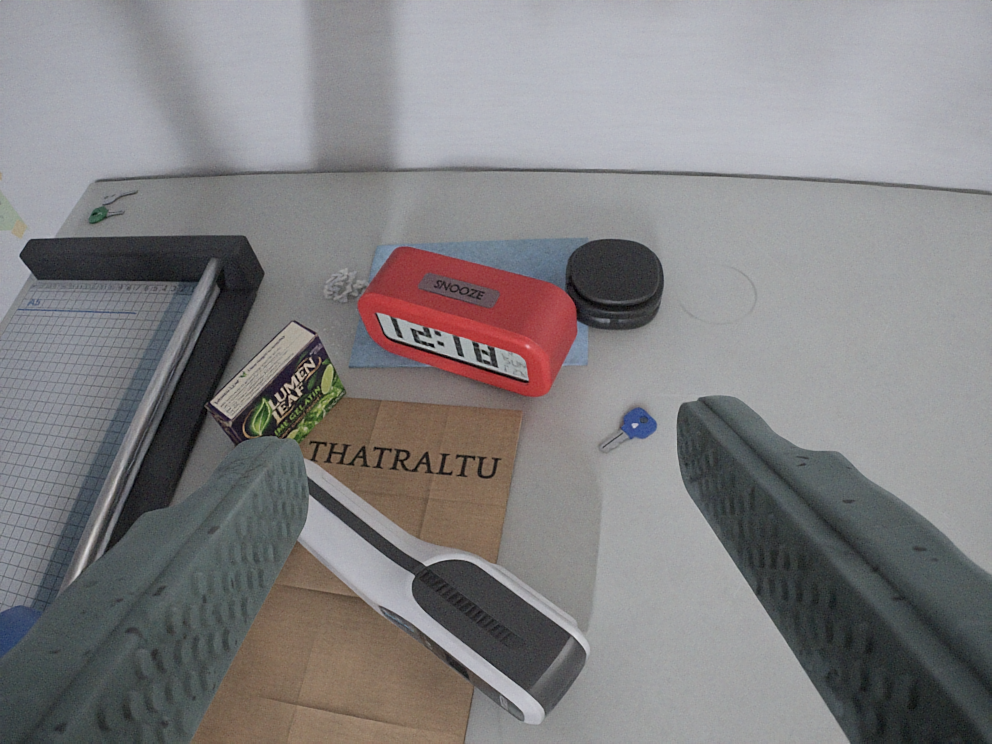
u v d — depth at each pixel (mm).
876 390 500
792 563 80
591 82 601
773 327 543
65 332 622
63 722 55
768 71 558
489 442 517
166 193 748
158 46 633
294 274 646
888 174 612
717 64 563
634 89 598
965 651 52
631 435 505
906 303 538
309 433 543
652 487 485
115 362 591
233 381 487
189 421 555
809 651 77
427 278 521
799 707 392
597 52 576
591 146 656
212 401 480
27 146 766
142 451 542
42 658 64
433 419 534
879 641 61
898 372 505
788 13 513
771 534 87
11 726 53
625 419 513
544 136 656
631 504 480
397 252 543
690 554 455
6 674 61
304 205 699
